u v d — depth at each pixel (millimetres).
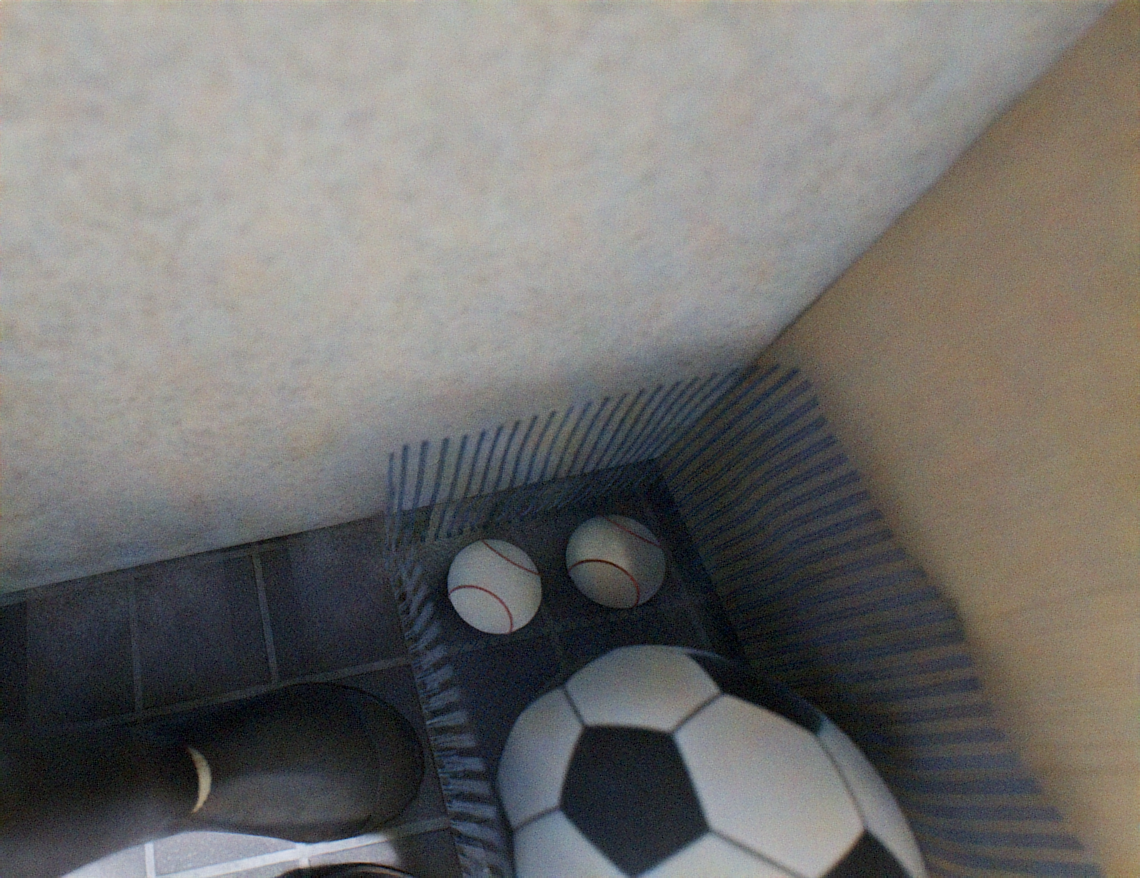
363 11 194
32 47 185
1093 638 290
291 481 511
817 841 322
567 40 215
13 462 400
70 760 306
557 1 202
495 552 540
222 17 188
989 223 298
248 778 464
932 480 351
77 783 300
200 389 365
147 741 425
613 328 390
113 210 242
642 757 359
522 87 228
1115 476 270
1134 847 291
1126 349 258
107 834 331
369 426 448
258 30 193
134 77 198
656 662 410
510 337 377
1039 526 303
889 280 352
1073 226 267
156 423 390
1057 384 284
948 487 343
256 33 194
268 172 240
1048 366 286
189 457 439
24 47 185
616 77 231
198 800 443
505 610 523
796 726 364
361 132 232
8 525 485
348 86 215
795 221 328
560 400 469
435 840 514
